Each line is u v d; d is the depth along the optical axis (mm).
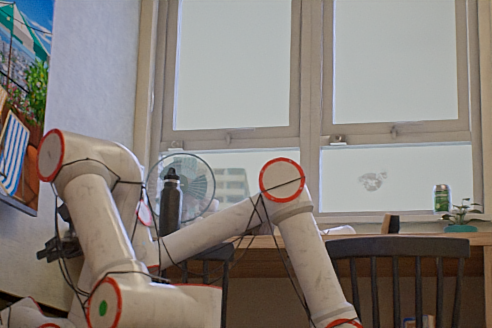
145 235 2534
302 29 4037
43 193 3164
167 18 4203
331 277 2449
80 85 3488
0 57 2760
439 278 2893
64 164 2066
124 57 3937
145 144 4001
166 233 3262
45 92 3044
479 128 3775
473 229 3488
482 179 3724
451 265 3370
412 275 3599
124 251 1930
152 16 4140
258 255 3288
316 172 3872
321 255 2461
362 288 3665
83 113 3507
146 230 2546
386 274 3594
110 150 2155
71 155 2086
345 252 2947
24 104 2899
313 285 2438
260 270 3587
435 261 3303
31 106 2945
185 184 3660
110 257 1912
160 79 4120
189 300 1908
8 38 2811
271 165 2498
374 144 3852
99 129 3652
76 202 2025
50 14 3097
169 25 4189
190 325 1895
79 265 3432
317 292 2432
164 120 4085
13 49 2840
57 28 3309
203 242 2627
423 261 3309
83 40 3527
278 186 2480
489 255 2998
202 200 3837
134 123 4030
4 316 2254
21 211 2893
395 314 2896
